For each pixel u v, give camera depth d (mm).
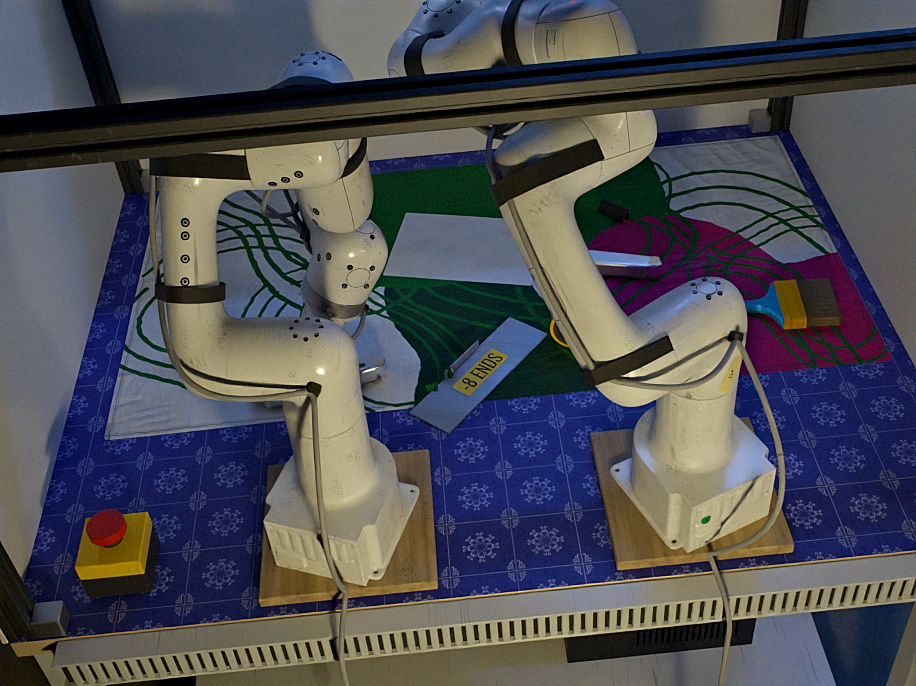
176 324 1049
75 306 1488
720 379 1095
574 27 1002
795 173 1699
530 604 1174
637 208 1659
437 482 1299
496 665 1856
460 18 1169
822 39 806
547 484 1287
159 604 1199
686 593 1171
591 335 1010
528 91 789
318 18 1631
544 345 1456
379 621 1170
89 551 1189
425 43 1132
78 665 1158
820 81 802
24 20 1403
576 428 1347
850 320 1454
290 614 1180
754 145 1760
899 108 1356
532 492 1279
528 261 1031
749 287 1514
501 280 1557
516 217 1001
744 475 1162
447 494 1285
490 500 1275
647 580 1188
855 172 1520
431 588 1188
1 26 1324
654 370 1015
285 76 1073
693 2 1659
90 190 1600
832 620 2142
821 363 1400
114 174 1726
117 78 1669
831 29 1557
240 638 1166
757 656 1837
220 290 1073
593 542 1223
